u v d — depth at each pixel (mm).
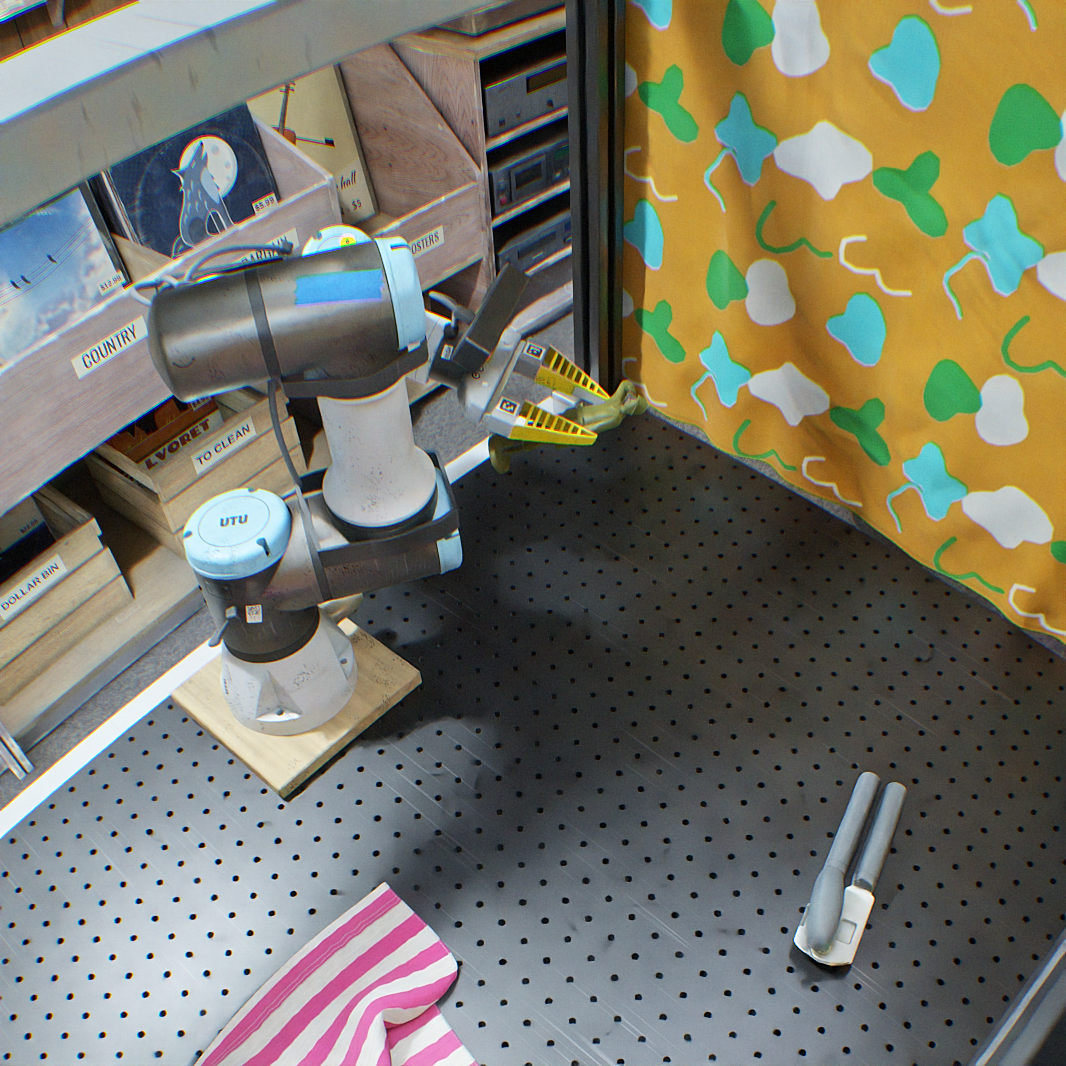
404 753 968
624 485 1125
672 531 1091
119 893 910
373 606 1051
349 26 159
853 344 932
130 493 2115
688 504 1110
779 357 1013
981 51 635
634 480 1128
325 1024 844
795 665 1007
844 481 1079
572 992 861
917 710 981
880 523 1079
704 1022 847
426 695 998
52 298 1621
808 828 925
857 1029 841
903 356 907
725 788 945
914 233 802
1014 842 916
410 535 814
